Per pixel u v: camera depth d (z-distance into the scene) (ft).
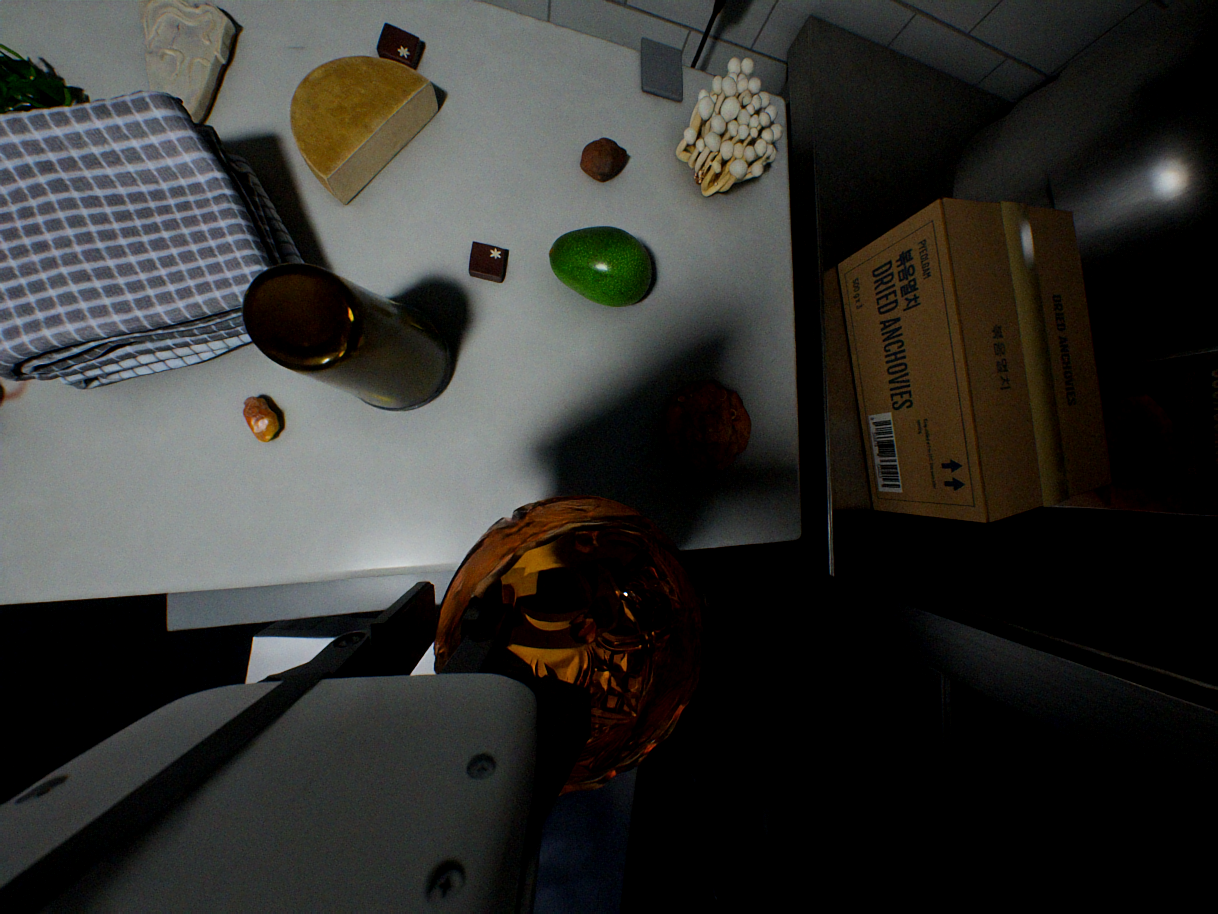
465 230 1.077
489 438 1.075
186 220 0.732
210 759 0.205
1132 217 1.251
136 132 0.686
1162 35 1.170
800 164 1.560
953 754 1.191
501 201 1.109
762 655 2.742
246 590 0.940
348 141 0.911
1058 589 1.400
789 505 1.368
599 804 1.359
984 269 1.140
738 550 2.497
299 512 0.936
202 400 0.887
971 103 1.765
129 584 0.835
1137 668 0.868
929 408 1.218
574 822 1.331
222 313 0.777
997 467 1.123
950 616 1.208
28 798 0.194
